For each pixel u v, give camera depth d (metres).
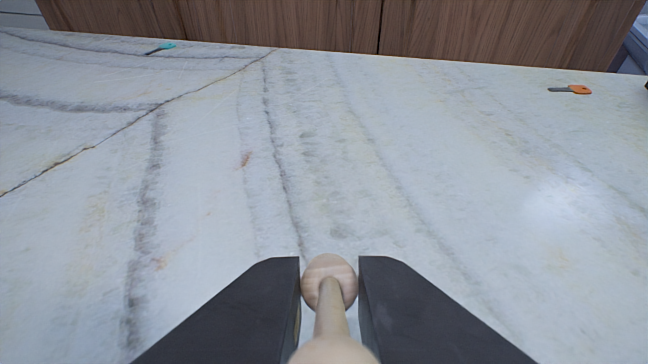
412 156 0.325
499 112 0.384
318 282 0.115
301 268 0.232
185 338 0.078
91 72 0.470
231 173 0.307
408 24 0.690
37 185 0.296
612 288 0.220
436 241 0.249
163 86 0.437
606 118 0.374
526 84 0.436
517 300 0.214
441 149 0.333
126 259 0.238
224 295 0.096
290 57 0.506
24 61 0.499
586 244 0.246
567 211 0.270
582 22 0.621
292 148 0.335
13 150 0.335
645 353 0.190
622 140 0.343
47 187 0.294
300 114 0.383
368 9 0.688
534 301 0.213
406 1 0.661
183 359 0.071
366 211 0.271
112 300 0.215
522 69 0.470
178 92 0.424
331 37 0.744
